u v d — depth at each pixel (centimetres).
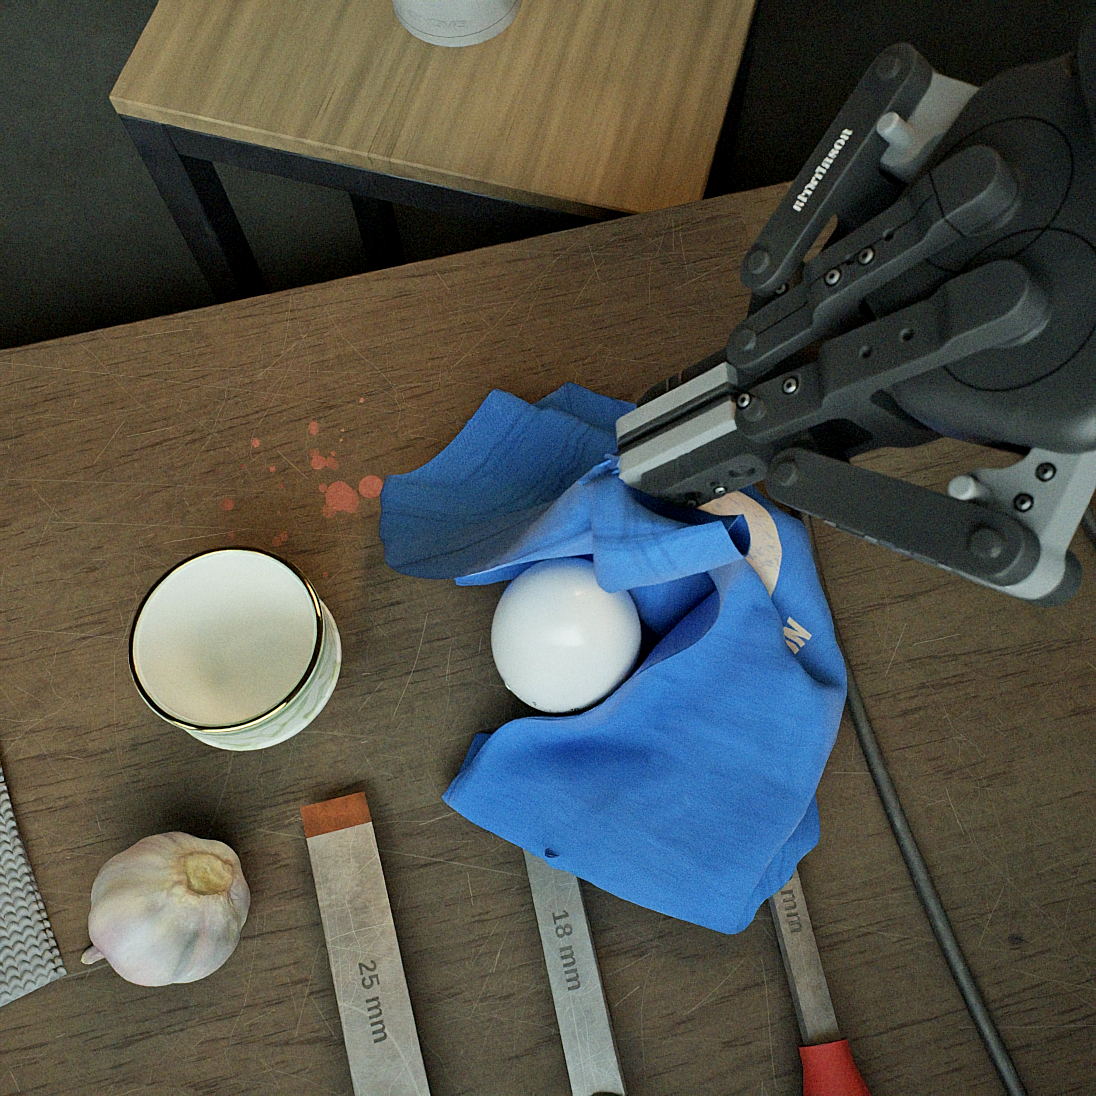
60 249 162.4
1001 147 21.2
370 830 41.8
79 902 42.2
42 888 42.4
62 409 50.1
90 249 162.3
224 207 87.9
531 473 47.3
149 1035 40.5
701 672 43.2
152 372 50.7
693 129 73.0
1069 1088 39.2
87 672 45.5
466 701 44.7
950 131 22.3
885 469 48.1
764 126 167.9
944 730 43.9
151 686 38.8
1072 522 19.7
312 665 38.4
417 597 46.4
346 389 50.2
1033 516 19.5
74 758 44.2
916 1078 39.4
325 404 49.9
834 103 169.1
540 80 74.8
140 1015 40.7
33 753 44.4
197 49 76.5
